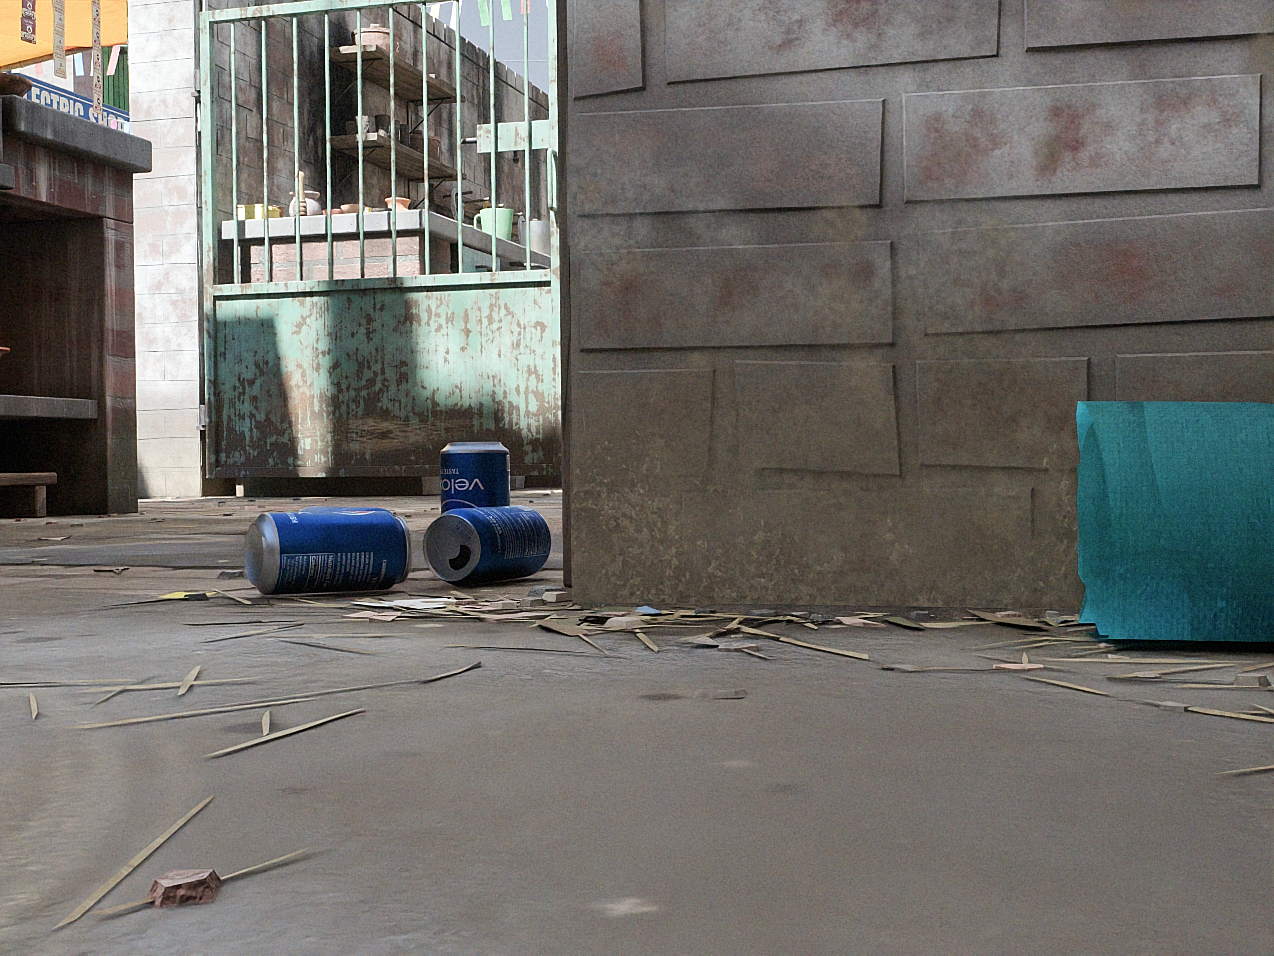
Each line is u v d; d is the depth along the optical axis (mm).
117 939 341
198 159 4685
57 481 3265
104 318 3230
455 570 1274
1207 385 971
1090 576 805
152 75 4710
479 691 699
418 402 4461
